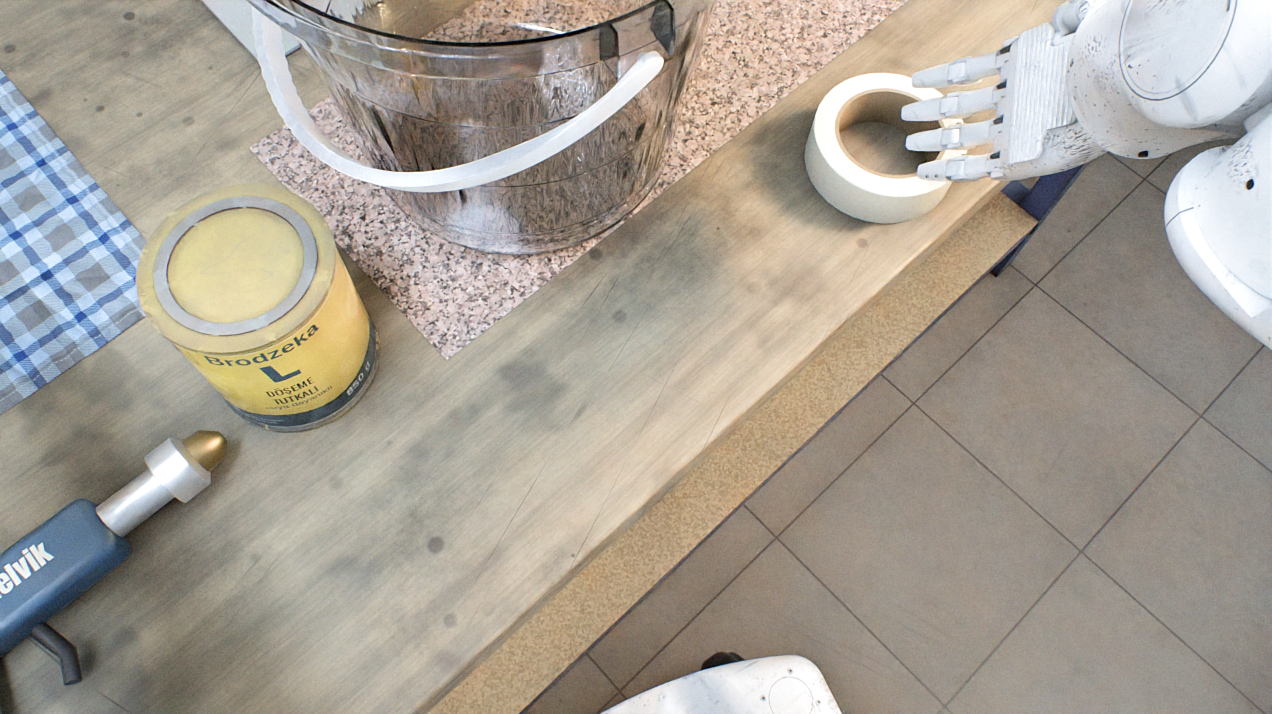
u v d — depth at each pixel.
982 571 1.464
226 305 0.532
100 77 0.757
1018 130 0.519
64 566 0.564
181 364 0.654
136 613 0.584
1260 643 1.427
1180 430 1.568
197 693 0.565
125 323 0.665
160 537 0.603
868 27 0.792
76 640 0.576
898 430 1.559
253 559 0.599
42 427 0.633
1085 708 1.383
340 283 0.562
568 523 0.611
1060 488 1.522
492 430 0.637
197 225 0.554
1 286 0.675
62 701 0.562
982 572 1.463
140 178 0.717
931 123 0.718
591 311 0.677
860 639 1.418
